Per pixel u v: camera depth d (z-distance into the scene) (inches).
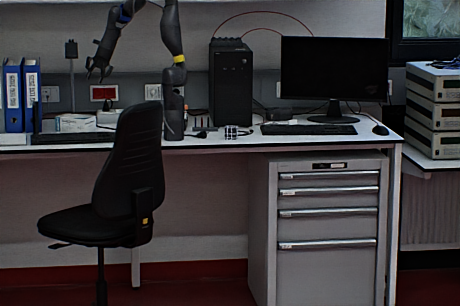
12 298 213.89
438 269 232.03
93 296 215.17
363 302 202.61
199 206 222.15
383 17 218.85
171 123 190.59
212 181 221.37
